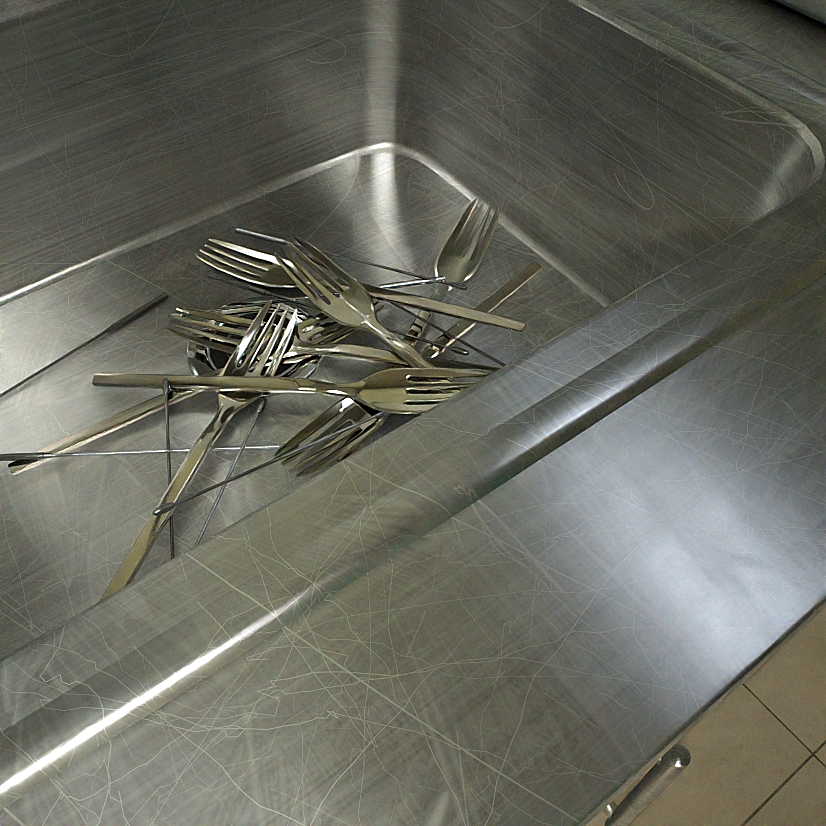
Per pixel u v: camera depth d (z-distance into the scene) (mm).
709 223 469
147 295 566
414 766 213
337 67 614
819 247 337
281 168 639
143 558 425
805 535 257
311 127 633
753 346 308
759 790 1062
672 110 456
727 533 257
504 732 219
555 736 218
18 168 516
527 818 206
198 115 569
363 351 517
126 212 581
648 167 487
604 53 477
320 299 541
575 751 216
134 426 495
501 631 237
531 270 580
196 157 588
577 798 209
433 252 596
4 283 557
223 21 539
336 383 499
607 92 488
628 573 249
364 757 215
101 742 216
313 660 231
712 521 260
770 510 263
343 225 614
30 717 218
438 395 492
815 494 267
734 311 314
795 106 407
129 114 539
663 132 467
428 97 631
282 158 634
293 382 496
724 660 232
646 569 249
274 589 240
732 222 455
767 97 412
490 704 224
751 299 318
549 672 229
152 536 433
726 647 234
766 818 1041
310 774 212
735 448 278
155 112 549
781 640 236
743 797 1056
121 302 561
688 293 322
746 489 268
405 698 224
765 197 428
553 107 529
